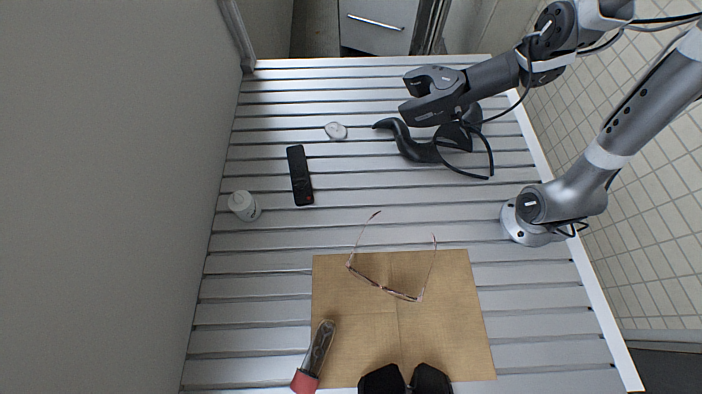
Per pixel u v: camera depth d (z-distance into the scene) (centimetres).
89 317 28.7
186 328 45.3
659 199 83.1
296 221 55.5
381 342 45.5
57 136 26.2
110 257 31.5
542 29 40.8
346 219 55.7
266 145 64.1
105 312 30.6
